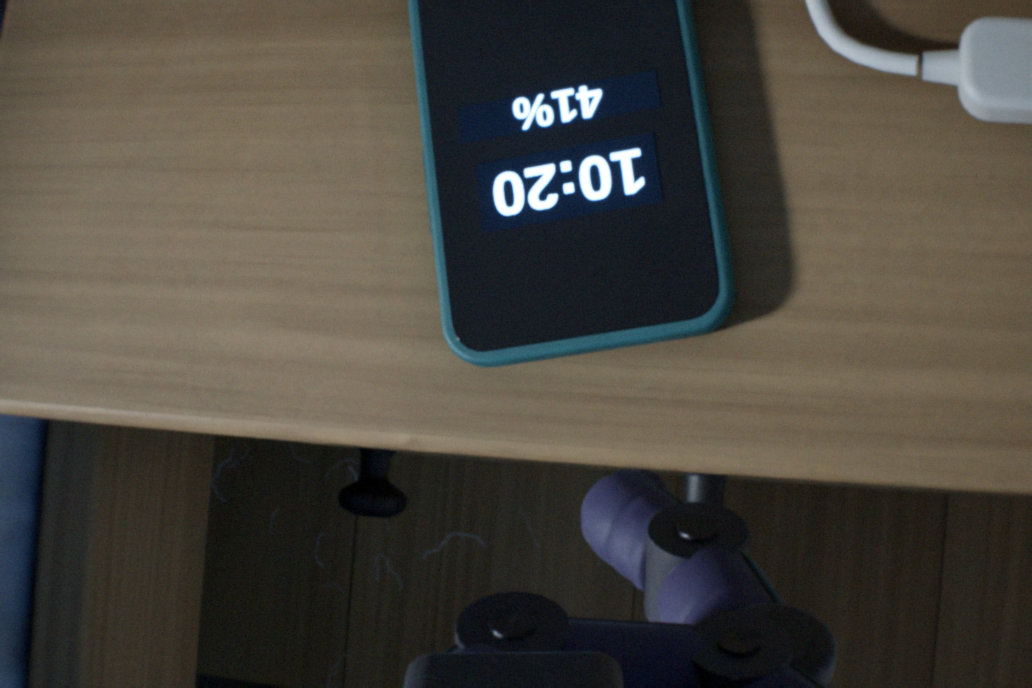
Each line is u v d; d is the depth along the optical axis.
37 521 0.552
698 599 0.154
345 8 0.379
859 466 0.330
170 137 0.389
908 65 0.328
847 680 0.829
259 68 0.384
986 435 0.323
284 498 0.937
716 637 0.135
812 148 0.342
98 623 0.530
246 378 0.374
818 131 0.342
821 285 0.337
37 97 0.403
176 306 0.382
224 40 0.388
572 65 0.350
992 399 0.324
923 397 0.328
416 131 0.369
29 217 0.398
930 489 0.583
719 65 0.350
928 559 0.825
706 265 0.335
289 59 0.382
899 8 0.340
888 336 0.332
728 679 0.130
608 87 0.347
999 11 0.333
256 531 0.939
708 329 0.336
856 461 0.330
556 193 0.347
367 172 0.372
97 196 0.393
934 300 0.330
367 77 0.375
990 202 0.329
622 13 0.348
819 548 0.843
